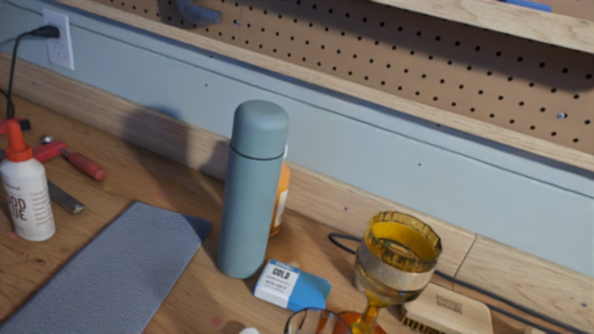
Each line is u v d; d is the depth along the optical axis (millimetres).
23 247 508
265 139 418
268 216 490
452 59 486
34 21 790
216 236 597
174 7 616
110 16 671
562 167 509
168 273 506
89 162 661
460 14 387
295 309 496
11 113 795
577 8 417
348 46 531
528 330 505
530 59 453
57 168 670
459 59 482
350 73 545
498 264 578
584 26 353
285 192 581
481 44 466
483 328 491
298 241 624
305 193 668
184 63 686
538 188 531
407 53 504
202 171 746
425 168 584
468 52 475
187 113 728
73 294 450
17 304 437
